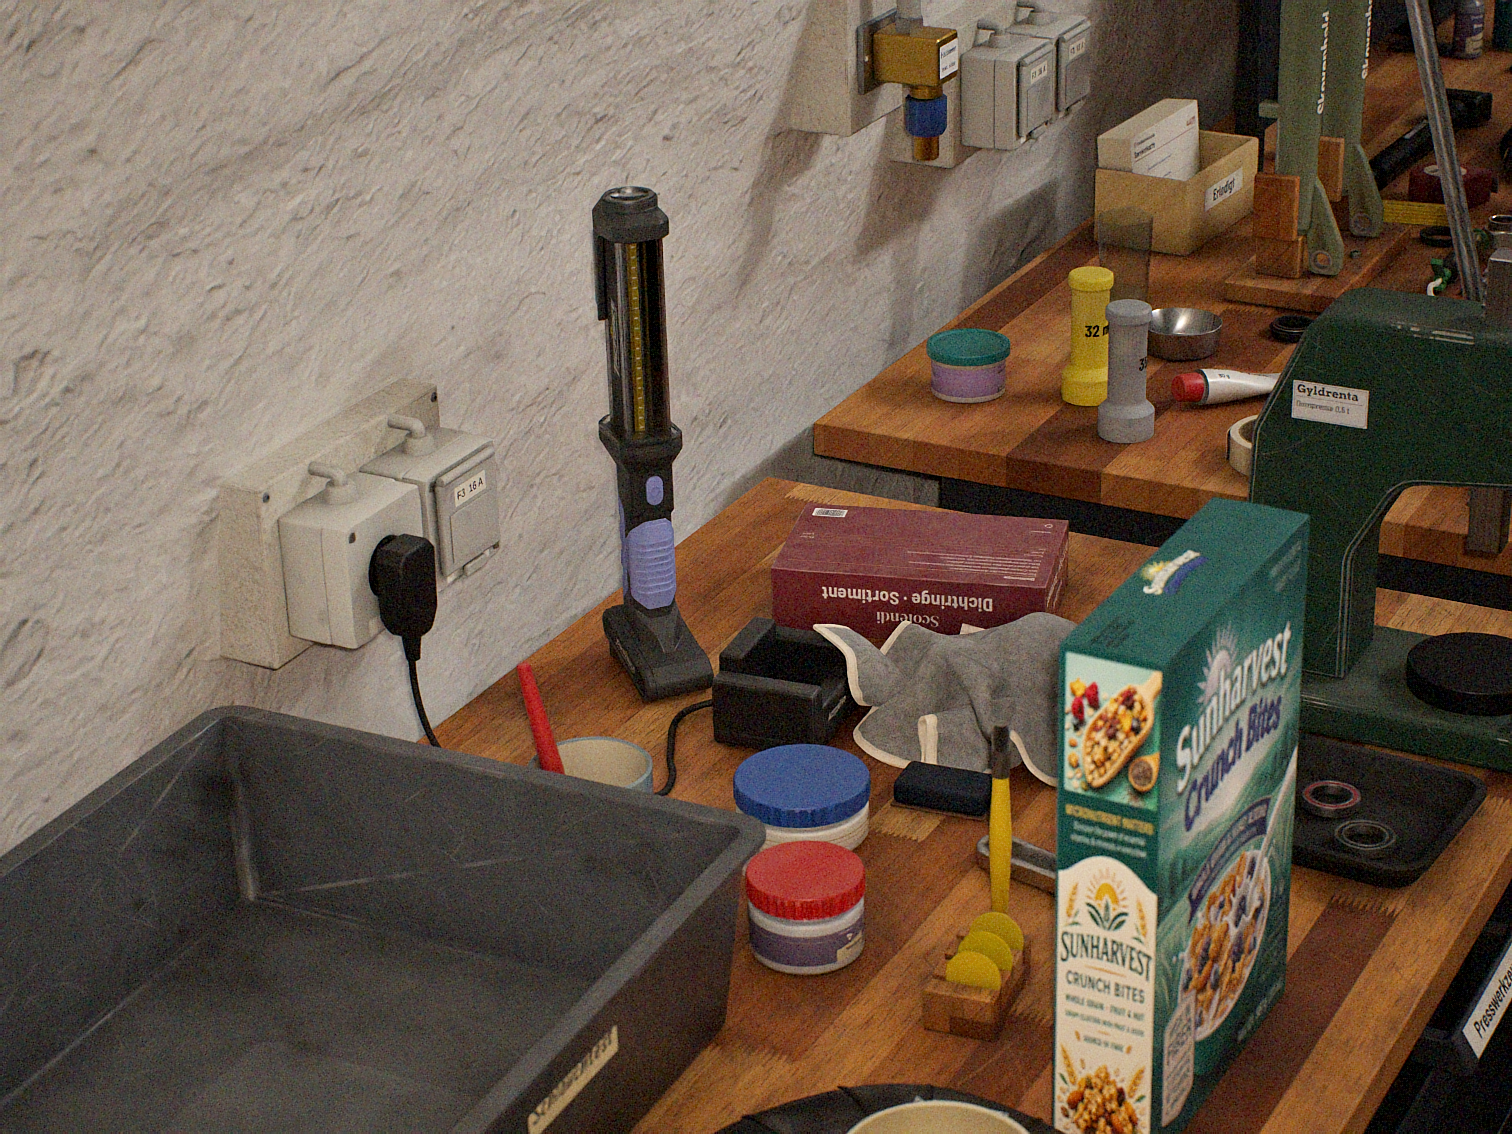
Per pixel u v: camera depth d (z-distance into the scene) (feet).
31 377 5.302
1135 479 7.824
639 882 5.498
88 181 5.206
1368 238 9.347
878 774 6.377
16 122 4.962
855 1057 5.403
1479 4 11.397
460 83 6.368
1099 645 4.694
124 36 5.121
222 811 5.841
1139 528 7.955
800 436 8.789
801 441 8.802
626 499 6.655
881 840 6.119
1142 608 4.812
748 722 6.447
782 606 7.006
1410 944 5.696
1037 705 6.560
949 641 6.764
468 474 6.344
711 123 7.521
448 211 6.527
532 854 5.590
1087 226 9.748
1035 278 9.291
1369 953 5.671
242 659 6.213
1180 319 8.762
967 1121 4.865
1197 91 11.093
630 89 7.091
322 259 6.105
